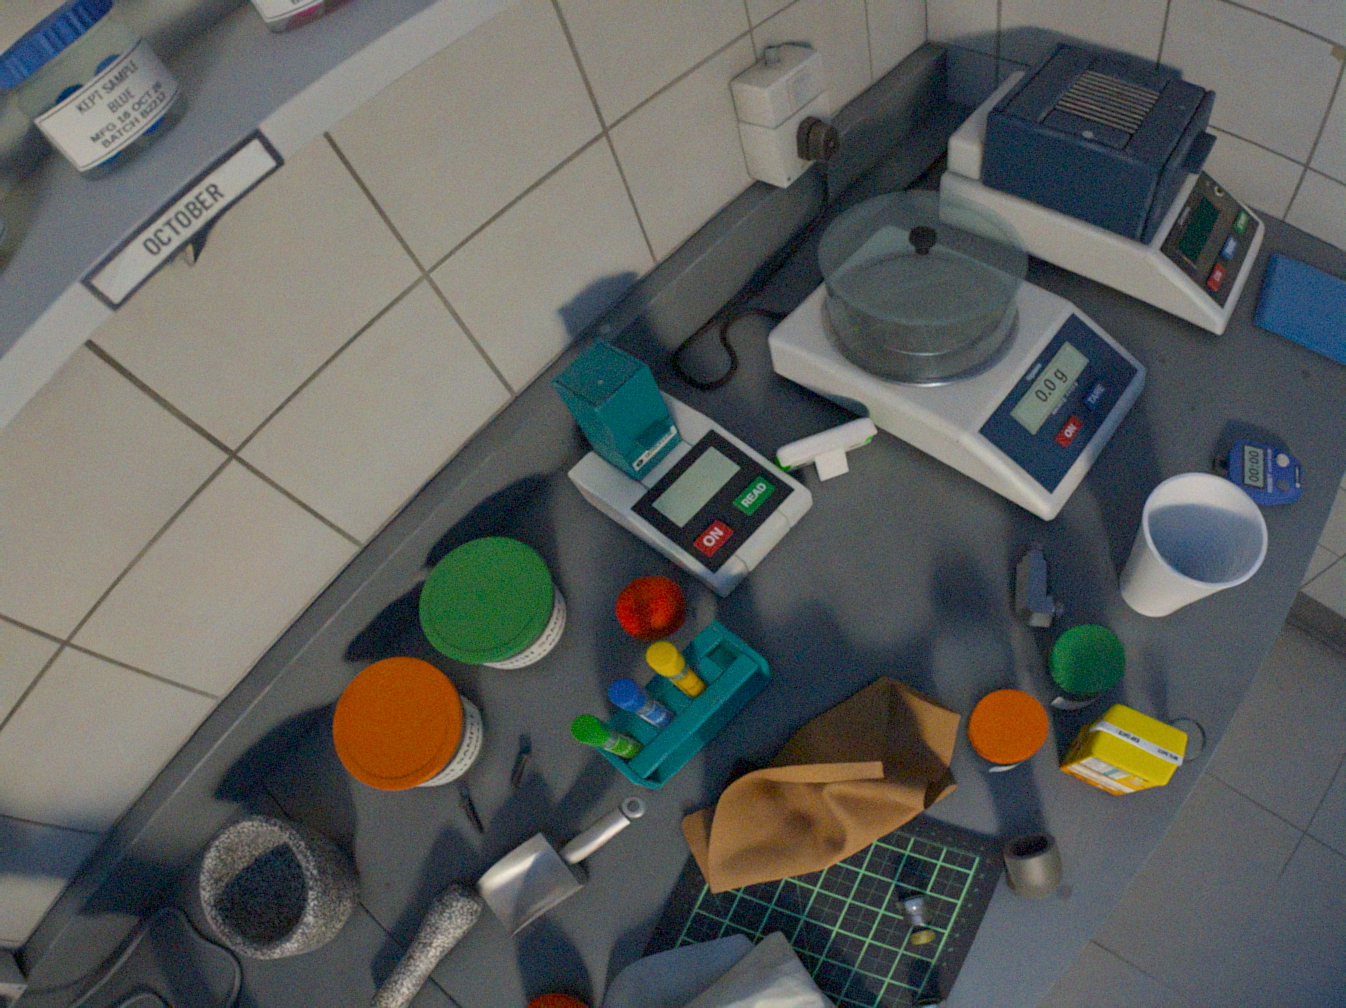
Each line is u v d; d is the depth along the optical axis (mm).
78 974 555
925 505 657
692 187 718
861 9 739
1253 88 620
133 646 509
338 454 580
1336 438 589
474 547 646
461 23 253
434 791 621
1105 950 1100
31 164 290
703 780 582
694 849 550
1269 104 621
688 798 577
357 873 595
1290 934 1001
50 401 376
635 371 570
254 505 540
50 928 521
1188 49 640
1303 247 699
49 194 258
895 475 677
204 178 217
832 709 580
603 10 516
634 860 561
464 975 535
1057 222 687
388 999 509
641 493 656
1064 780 519
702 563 635
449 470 675
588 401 565
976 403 611
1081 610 580
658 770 588
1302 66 553
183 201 215
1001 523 633
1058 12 713
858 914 503
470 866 582
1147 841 479
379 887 586
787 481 658
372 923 570
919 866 511
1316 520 559
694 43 604
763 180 761
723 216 764
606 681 641
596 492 665
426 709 582
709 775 583
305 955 563
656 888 546
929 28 852
